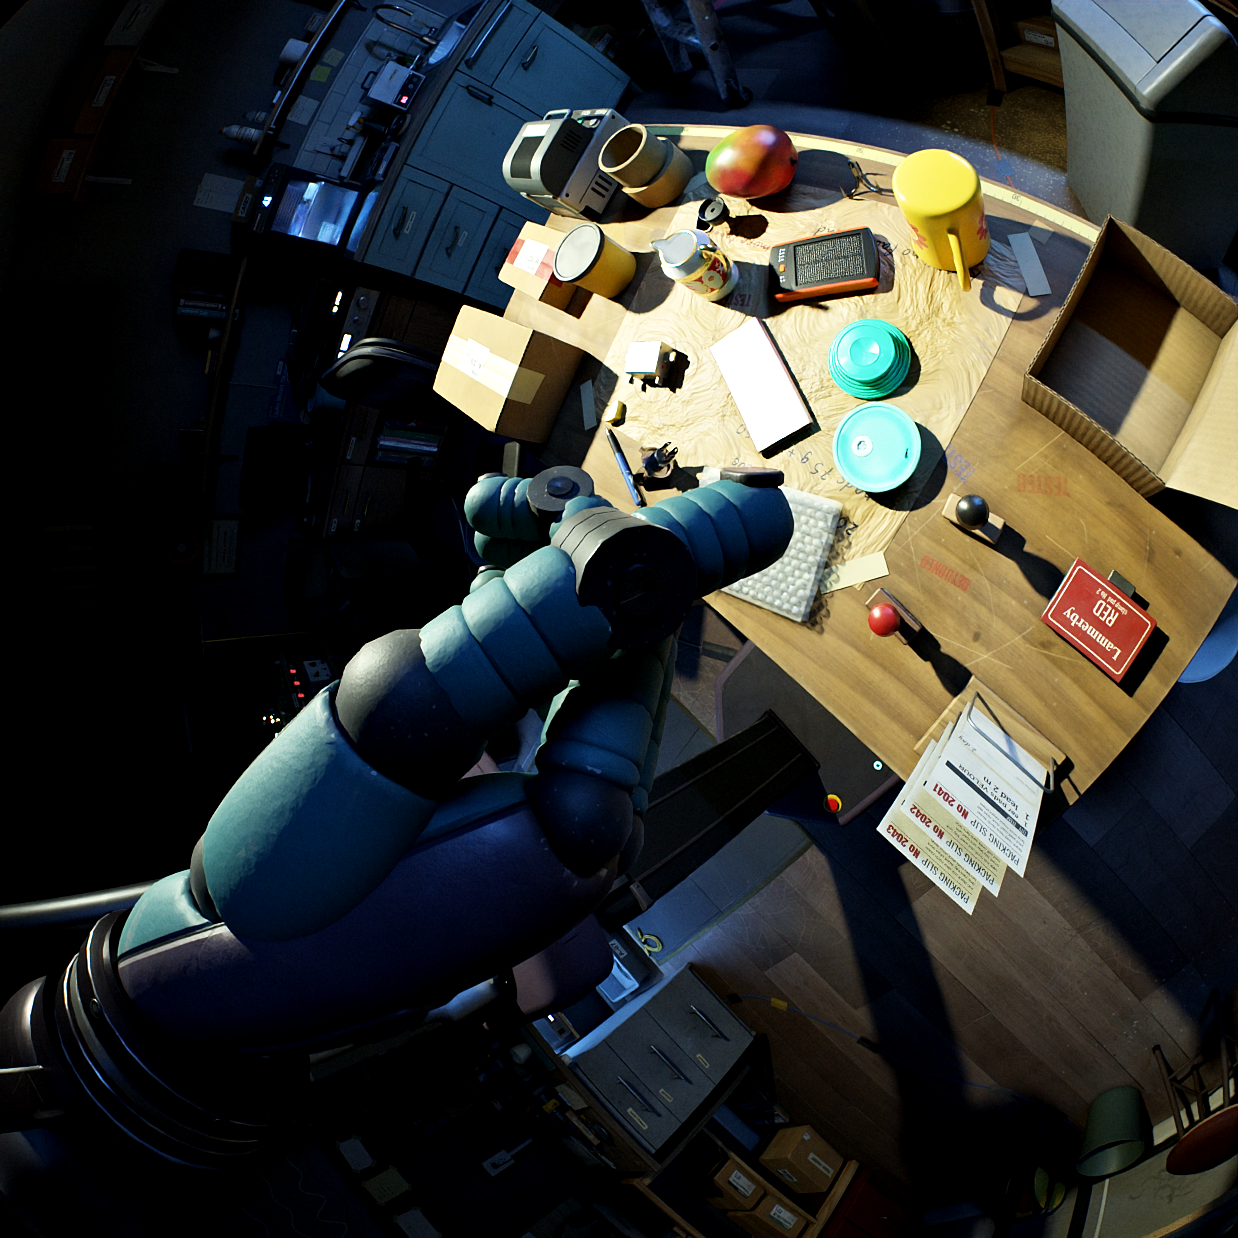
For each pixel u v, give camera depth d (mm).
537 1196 1042
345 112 1233
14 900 701
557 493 99
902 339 406
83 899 237
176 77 602
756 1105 1472
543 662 60
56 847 1054
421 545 2802
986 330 355
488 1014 394
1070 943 844
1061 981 838
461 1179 1008
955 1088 989
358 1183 826
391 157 1239
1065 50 274
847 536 476
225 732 2072
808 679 515
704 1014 1514
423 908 54
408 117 1146
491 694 59
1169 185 320
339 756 53
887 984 1202
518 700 62
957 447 394
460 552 2511
